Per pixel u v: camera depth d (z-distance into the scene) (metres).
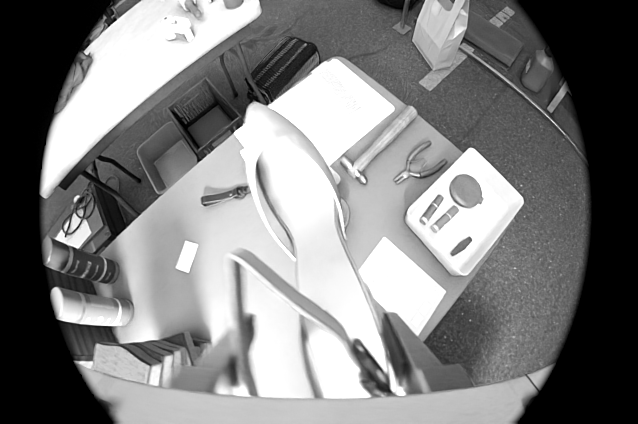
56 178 0.644
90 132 0.664
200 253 0.506
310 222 0.220
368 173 0.537
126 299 0.484
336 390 0.148
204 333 0.452
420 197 0.462
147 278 0.497
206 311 0.466
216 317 0.461
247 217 0.525
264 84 1.357
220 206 0.539
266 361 0.429
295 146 0.184
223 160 0.579
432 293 0.444
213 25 0.772
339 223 0.209
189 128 1.522
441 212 0.492
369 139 0.567
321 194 0.227
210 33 0.757
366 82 0.626
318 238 0.203
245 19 0.797
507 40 1.613
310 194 0.228
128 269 0.507
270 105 0.620
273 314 0.455
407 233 0.486
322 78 0.637
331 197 0.223
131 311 0.465
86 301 0.361
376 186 0.526
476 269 0.451
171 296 0.480
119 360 0.270
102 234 1.152
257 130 0.193
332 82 0.629
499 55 1.538
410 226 0.479
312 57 1.449
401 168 0.535
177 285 0.487
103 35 0.871
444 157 0.536
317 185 0.227
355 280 0.167
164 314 0.469
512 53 1.572
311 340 0.162
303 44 1.454
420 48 1.607
